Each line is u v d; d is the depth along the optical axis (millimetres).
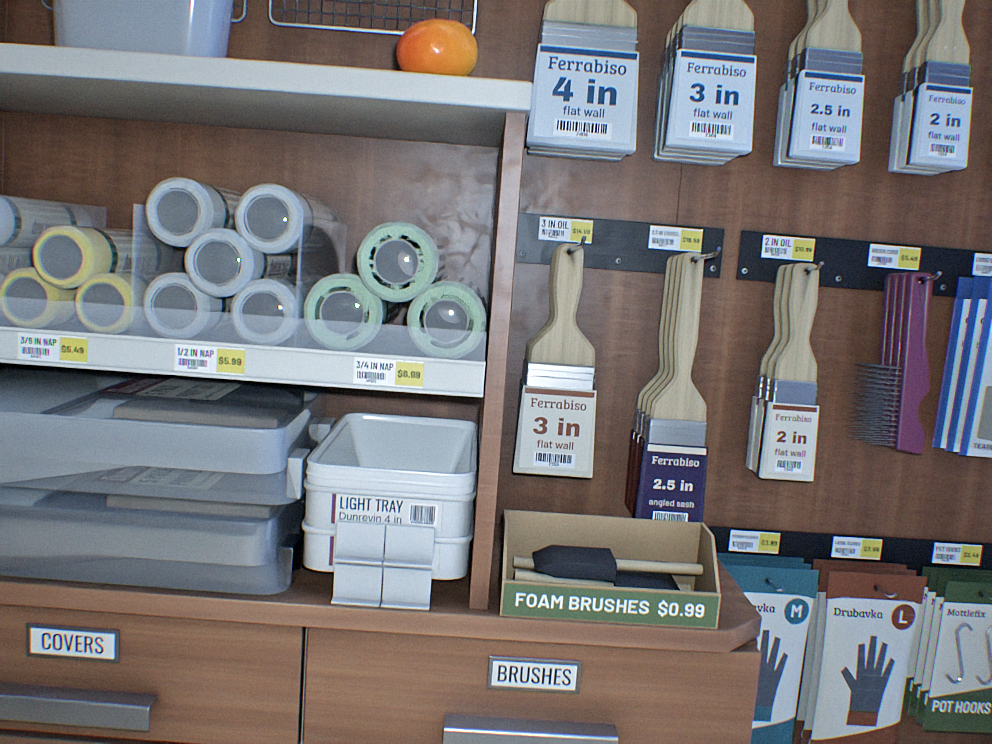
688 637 843
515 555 922
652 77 1068
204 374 820
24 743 858
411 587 848
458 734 838
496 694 861
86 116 1048
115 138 1063
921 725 1181
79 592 825
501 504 1130
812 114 983
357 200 1079
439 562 849
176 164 1069
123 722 830
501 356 824
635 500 1025
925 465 1136
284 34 1053
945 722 1106
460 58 796
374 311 842
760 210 1091
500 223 809
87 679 851
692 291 989
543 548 893
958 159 996
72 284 823
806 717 1126
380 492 840
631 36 964
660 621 844
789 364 1031
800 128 984
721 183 1086
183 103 886
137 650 848
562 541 921
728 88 944
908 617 1084
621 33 964
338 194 1078
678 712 867
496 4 1054
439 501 841
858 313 1109
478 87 772
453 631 837
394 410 1112
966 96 990
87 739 863
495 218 977
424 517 843
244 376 822
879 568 1104
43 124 1059
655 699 865
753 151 1082
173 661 850
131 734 859
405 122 911
